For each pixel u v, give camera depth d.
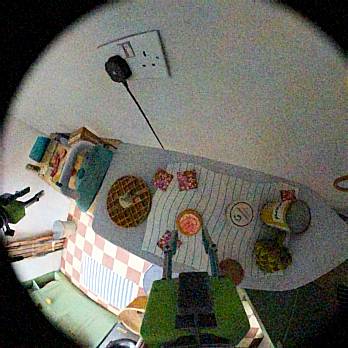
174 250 0.188
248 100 0.195
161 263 0.285
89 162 0.317
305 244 0.258
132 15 0.076
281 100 0.165
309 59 0.082
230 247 0.282
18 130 0.495
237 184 0.318
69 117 0.399
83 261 1.092
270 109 0.195
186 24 0.091
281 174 0.461
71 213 1.270
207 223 0.301
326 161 0.255
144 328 0.052
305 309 0.291
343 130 0.143
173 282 0.100
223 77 0.164
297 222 0.185
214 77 0.169
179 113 0.292
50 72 0.146
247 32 0.085
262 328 0.225
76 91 0.232
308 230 0.267
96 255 1.112
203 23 0.087
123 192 0.331
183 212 0.300
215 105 0.235
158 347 0.051
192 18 0.082
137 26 0.093
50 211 0.995
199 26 0.092
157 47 0.121
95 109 0.323
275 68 0.118
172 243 0.194
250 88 0.168
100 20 0.073
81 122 0.439
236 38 0.097
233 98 0.203
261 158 0.396
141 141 0.542
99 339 0.504
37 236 0.800
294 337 0.156
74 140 0.363
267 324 0.237
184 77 0.182
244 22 0.075
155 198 0.328
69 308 0.638
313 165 0.304
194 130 0.355
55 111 0.348
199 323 0.058
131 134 0.485
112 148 0.553
